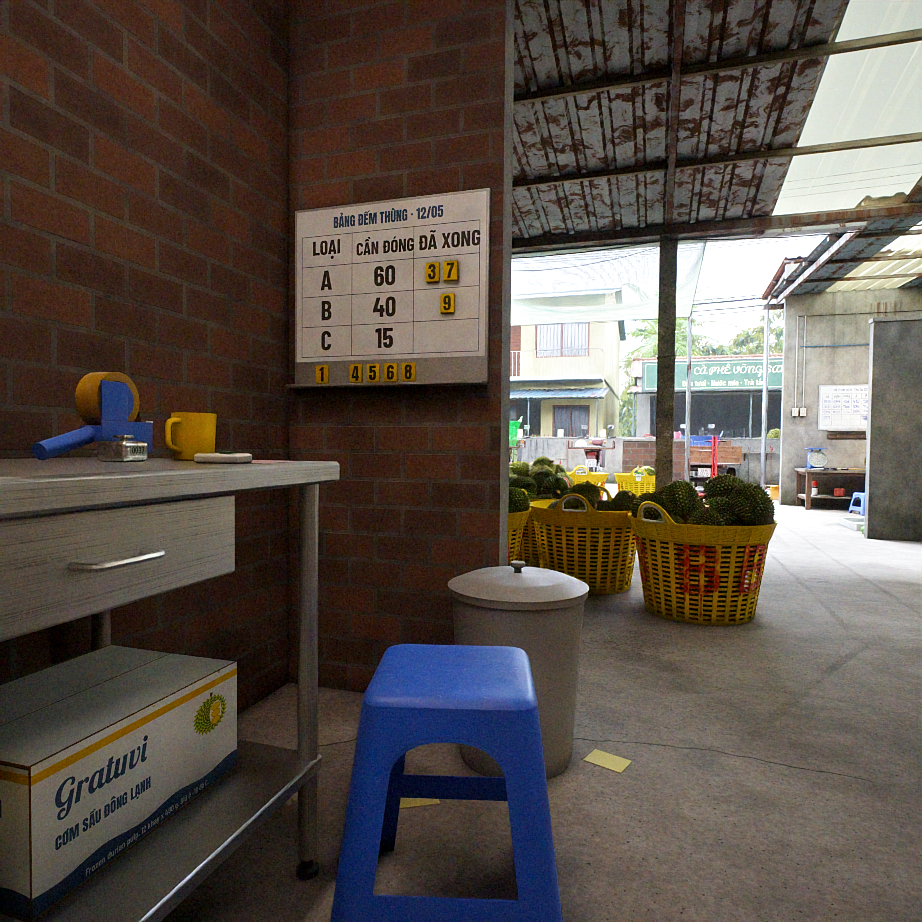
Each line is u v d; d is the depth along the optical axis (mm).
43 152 1270
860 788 1526
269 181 2007
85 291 1369
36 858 783
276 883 1177
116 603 747
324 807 1425
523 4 3152
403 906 911
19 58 1219
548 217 5231
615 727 1844
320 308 2075
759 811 1425
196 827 978
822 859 1261
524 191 4858
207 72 1724
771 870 1227
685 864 1242
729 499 3100
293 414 2133
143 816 948
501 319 1906
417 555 2009
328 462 1177
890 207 4552
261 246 1973
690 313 7305
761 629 2853
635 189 4747
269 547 2044
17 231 1222
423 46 1958
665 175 4566
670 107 3868
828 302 8860
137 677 1074
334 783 1526
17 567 630
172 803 1005
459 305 1930
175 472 797
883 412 5694
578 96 3785
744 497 2871
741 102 3791
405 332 1986
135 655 1184
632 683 2188
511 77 1966
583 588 1604
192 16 1665
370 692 965
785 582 3856
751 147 4181
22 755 803
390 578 2040
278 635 2103
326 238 2061
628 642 2645
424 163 1967
